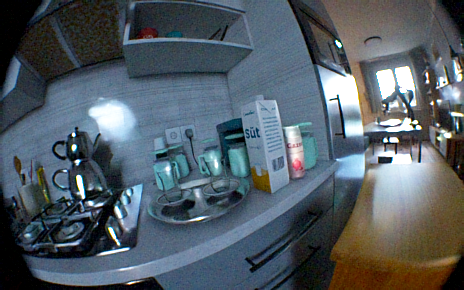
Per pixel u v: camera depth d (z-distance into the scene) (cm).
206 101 85.0
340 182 53.4
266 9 52.8
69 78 37.8
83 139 34.4
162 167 47.6
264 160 34.2
